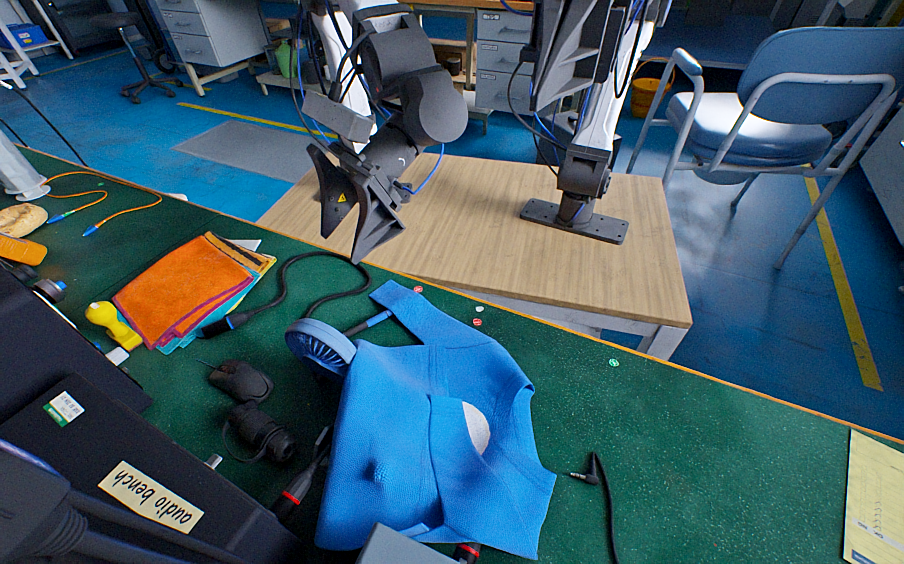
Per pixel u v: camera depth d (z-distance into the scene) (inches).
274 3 241.26
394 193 18.72
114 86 137.02
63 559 9.72
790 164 51.38
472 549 12.47
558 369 19.12
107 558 4.80
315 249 26.26
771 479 15.32
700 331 54.33
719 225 71.10
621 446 16.39
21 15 158.66
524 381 17.79
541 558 13.72
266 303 22.85
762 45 41.78
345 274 24.42
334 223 20.71
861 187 78.50
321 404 18.16
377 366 16.66
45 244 27.54
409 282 23.75
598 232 28.58
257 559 11.02
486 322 21.35
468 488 13.94
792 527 14.16
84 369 14.97
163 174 90.80
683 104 59.44
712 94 61.41
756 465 15.70
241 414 16.70
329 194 19.53
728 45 119.62
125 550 4.99
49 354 13.83
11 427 12.26
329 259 25.49
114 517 6.65
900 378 48.34
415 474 14.17
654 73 130.20
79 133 108.95
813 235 68.32
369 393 15.57
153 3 184.53
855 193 77.07
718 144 52.19
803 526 14.17
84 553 4.52
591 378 18.71
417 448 15.25
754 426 16.83
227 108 119.07
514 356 19.73
